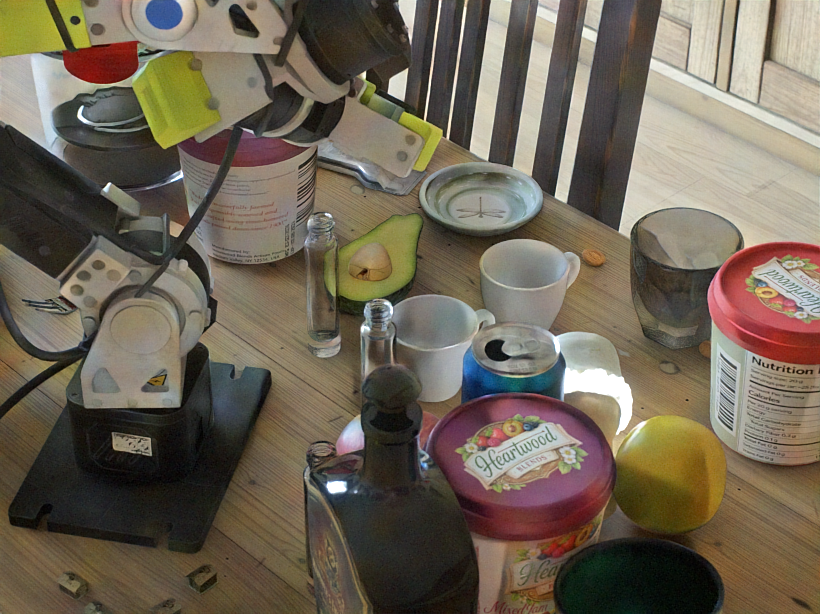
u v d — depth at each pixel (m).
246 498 1.253
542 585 1.117
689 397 1.339
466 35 1.670
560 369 1.184
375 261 1.393
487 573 1.112
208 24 1.059
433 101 1.723
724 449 1.294
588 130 1.581
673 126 3.100
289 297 1.431
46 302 1.414
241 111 1.089
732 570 1.201
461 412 1.149
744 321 1.223
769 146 3.027
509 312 1.362
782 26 2.919
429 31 1.706
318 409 1.326
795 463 1.279
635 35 1.525
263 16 1.057
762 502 1.252
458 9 1.673
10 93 1.670
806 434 1.262
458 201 1.521
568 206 1.531
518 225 1.472
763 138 3.029
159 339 1.186
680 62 3.091
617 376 1.271
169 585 1.188
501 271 1.401
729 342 1.243
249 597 1.181
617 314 1.416
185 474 1.253
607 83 1.552
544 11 3.272
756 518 1.240
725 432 1.291
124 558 1.207
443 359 1.297
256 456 1.286
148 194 1.542
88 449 1.246
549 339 1.199
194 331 1.199
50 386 1.345
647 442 1.193
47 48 1.073
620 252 1.480
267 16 1.057
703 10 3.007
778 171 2.993
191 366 1.257
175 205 1.530
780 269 1.270
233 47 1.068
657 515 1.190
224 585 1.189
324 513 1.056
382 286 1.389
